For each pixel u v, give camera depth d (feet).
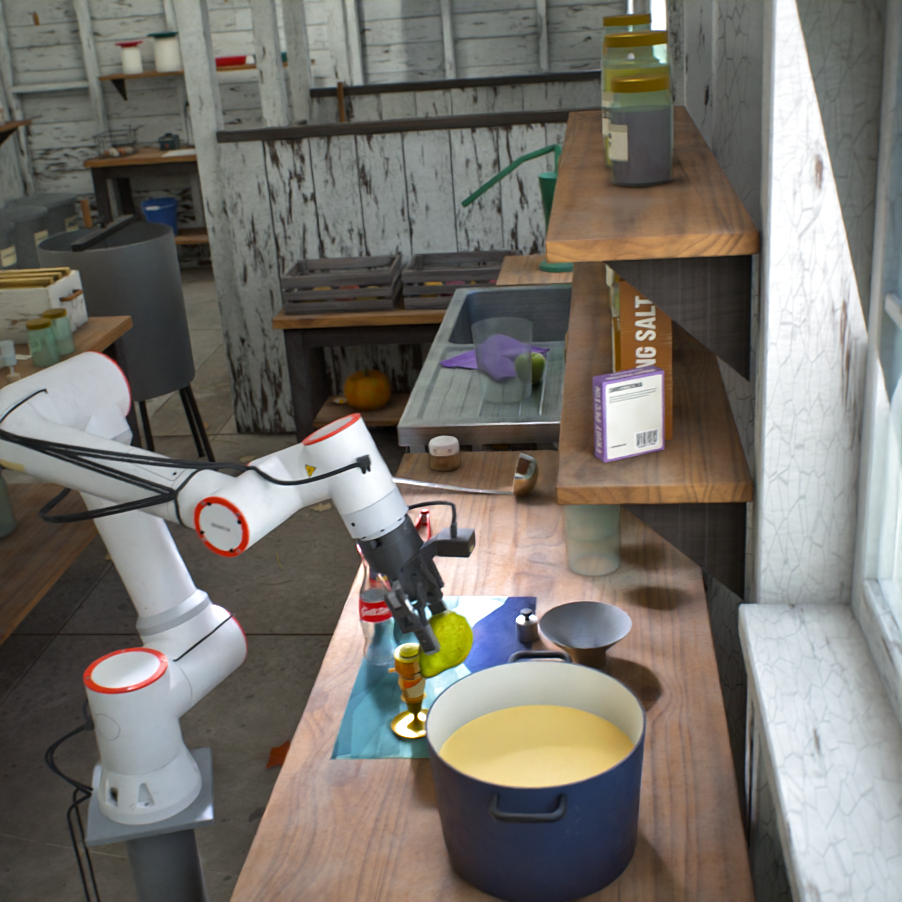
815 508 4.184
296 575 13.018
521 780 4.453
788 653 4.033
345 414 15.763
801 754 3.524
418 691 5.287
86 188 27.706
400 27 25.495
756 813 4.664
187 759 5.708
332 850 4.693
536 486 7.817
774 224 3.831
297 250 15.998
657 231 4.088
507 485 7.867
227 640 5.920
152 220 26.102
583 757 4.553
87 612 12.582
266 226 15.917
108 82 26.704
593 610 5.916
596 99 20.041
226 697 10.879
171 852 5.741
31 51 26.648
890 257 3.682
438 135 15.194
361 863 4.611
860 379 3.989
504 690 4.862
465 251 15.730
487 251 15.430
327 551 13.507
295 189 15.685
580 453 4.695
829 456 4.105
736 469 4.438
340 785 5.070
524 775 4.479
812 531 4.218
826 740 3.576
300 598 12.526
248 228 15.958
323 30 25.713
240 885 4.546
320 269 15.793
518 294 12.096
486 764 4.559
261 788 9.604
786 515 4.207
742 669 6.762
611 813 4.243
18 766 10.117
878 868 3.064
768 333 3.968
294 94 20.750
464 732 4.761
